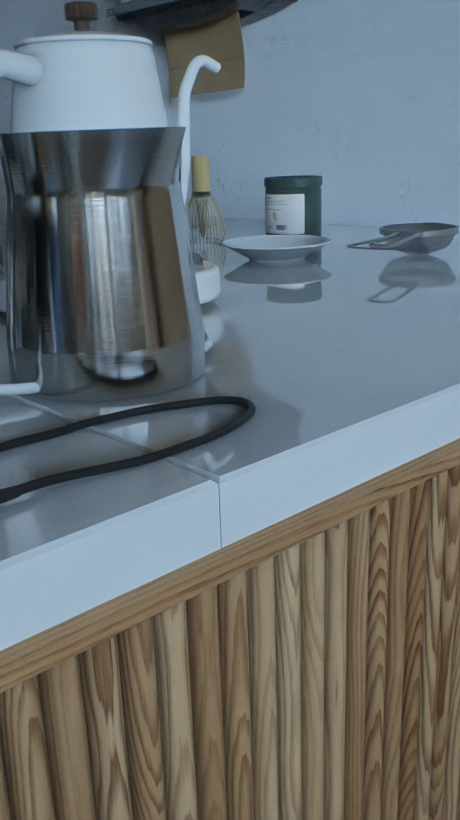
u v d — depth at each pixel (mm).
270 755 434
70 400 420
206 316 615
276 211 1028
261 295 690
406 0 1050
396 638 499
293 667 431
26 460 345
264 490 339
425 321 574
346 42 1132
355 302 647
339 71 1152
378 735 508
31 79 568
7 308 436
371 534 463
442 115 1052
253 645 411
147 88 594
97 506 299
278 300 666
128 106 581
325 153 1205
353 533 448
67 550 276
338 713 471
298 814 465
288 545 401
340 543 437
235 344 528
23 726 318
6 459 347
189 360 439
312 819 479
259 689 419
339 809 494
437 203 1087
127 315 409
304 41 1185
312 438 359
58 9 1604
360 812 513
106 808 362
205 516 318
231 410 400
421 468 469
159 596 348
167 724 379
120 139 384
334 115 1177
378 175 1146
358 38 1117
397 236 856
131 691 358
